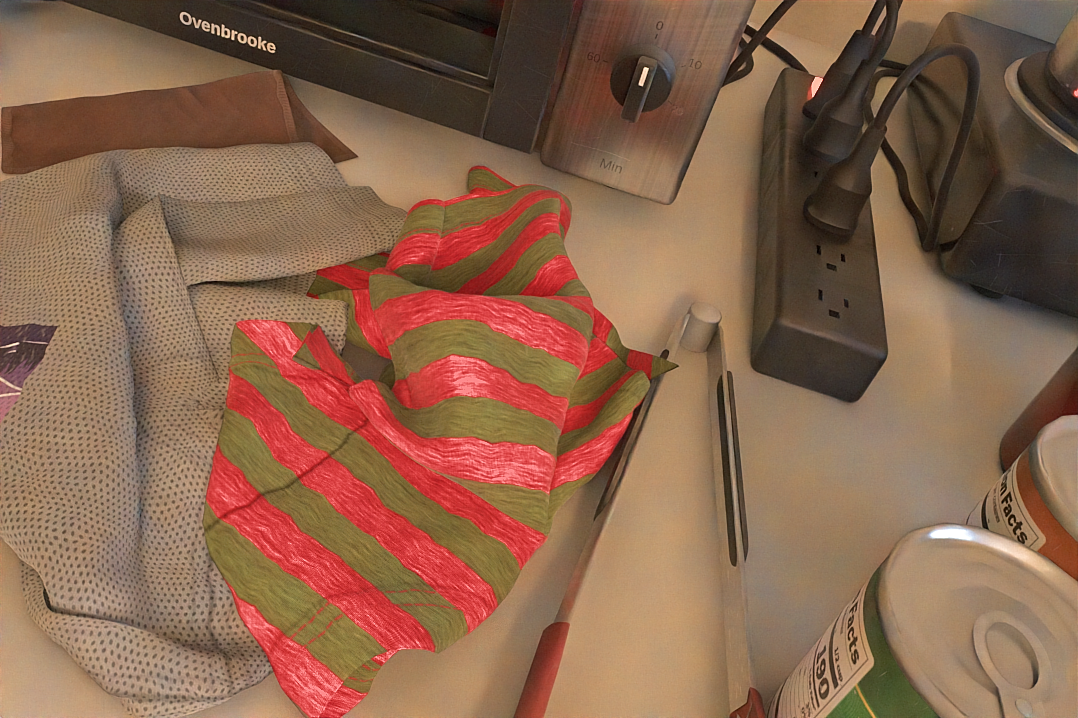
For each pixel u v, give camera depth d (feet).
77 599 0.903
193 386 1.166
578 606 1.112
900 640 0.761
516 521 1.102
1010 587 0.847
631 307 1.551
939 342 1.687
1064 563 0.935
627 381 1.301
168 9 1.651
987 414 1.567
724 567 1.172
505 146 1.679
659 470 1.301
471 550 1.058
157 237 1.267
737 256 1.736
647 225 1.740
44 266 1.174
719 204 1.856
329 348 1.214
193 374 1.182
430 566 1.038
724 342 1.449
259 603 0.984
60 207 1.253
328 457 1.135
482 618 1.025
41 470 0.979
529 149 1.671
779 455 1.379
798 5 2.612
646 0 1.475
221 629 0.977
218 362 1.226
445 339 1.135
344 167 1.648
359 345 1.314
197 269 1.277
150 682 0.888
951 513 1.375
